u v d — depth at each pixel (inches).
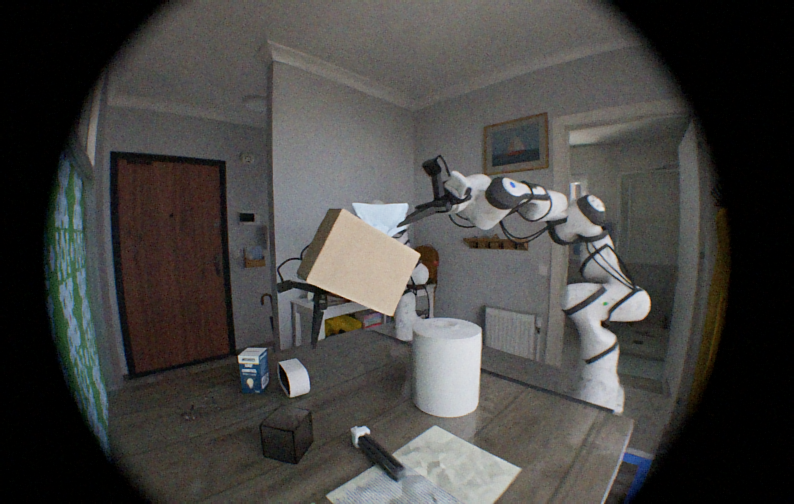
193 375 35.29
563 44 69.81
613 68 65.04
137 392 30.05
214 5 54.15
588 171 162.67
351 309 80.53
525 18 61.25
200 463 20.70
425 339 27.94
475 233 98.21
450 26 66.25
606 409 27.14
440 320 31.79
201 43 67.48
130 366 97.00
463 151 99.06
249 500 17.74
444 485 19.47
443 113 103.43
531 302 86.47
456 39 71.48
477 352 28.26
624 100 64.56
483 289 97.57
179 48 67.89
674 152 130.14
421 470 21.01
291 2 56.71
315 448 23.44
